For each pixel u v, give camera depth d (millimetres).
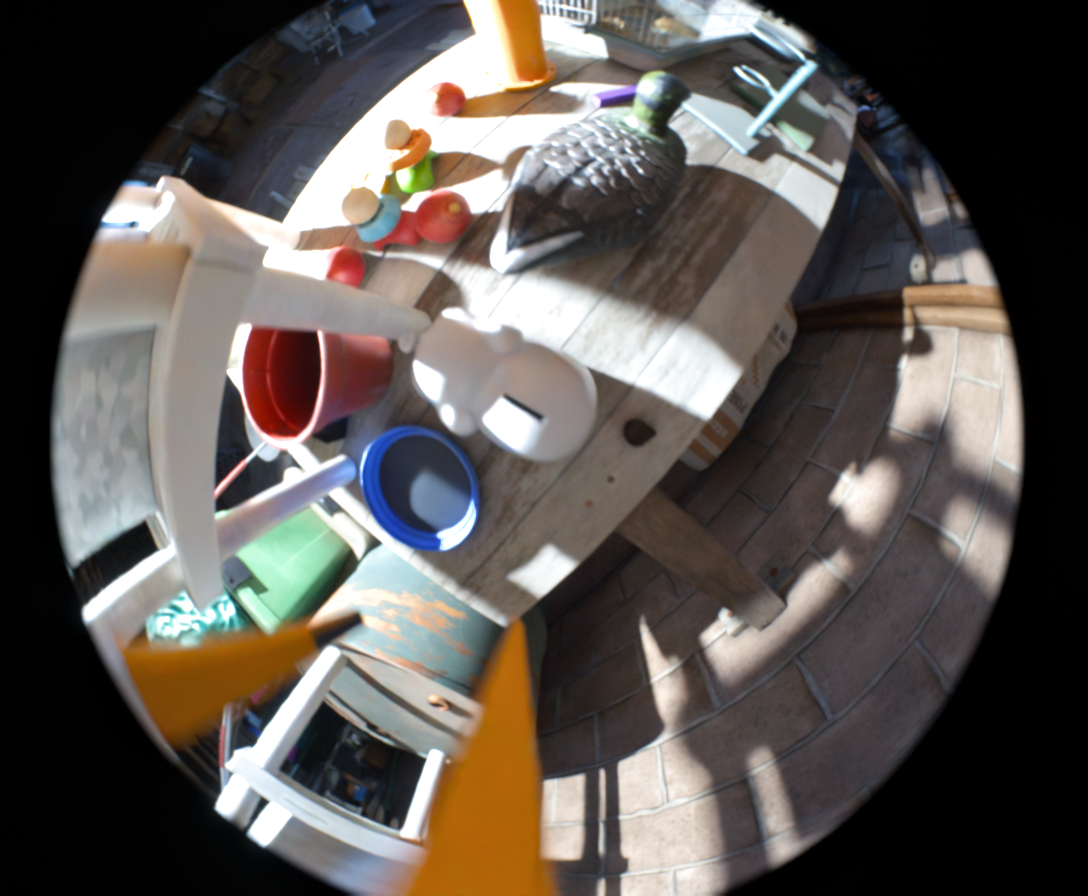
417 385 244
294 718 190
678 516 430
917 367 312
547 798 469
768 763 196
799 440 733
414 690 347
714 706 425
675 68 194
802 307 888
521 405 350
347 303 190
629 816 279
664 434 363
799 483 653
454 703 345
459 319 233
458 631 434
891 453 366
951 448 169
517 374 234
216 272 62
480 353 229
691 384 345
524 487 396
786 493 686
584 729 667
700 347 333
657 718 525
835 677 232
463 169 298
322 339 211
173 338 55
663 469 374
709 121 225
